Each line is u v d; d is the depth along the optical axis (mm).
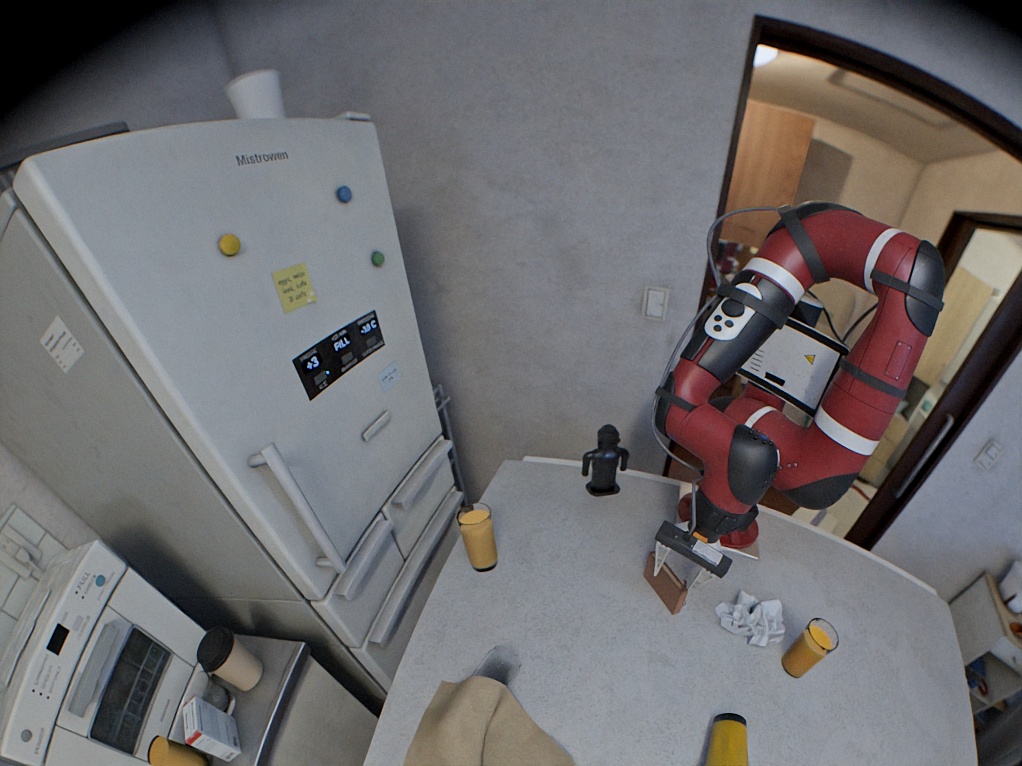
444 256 489
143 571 570
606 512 857
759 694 740
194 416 225
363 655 887
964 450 589
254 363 251
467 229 404
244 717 660
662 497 877
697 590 799
